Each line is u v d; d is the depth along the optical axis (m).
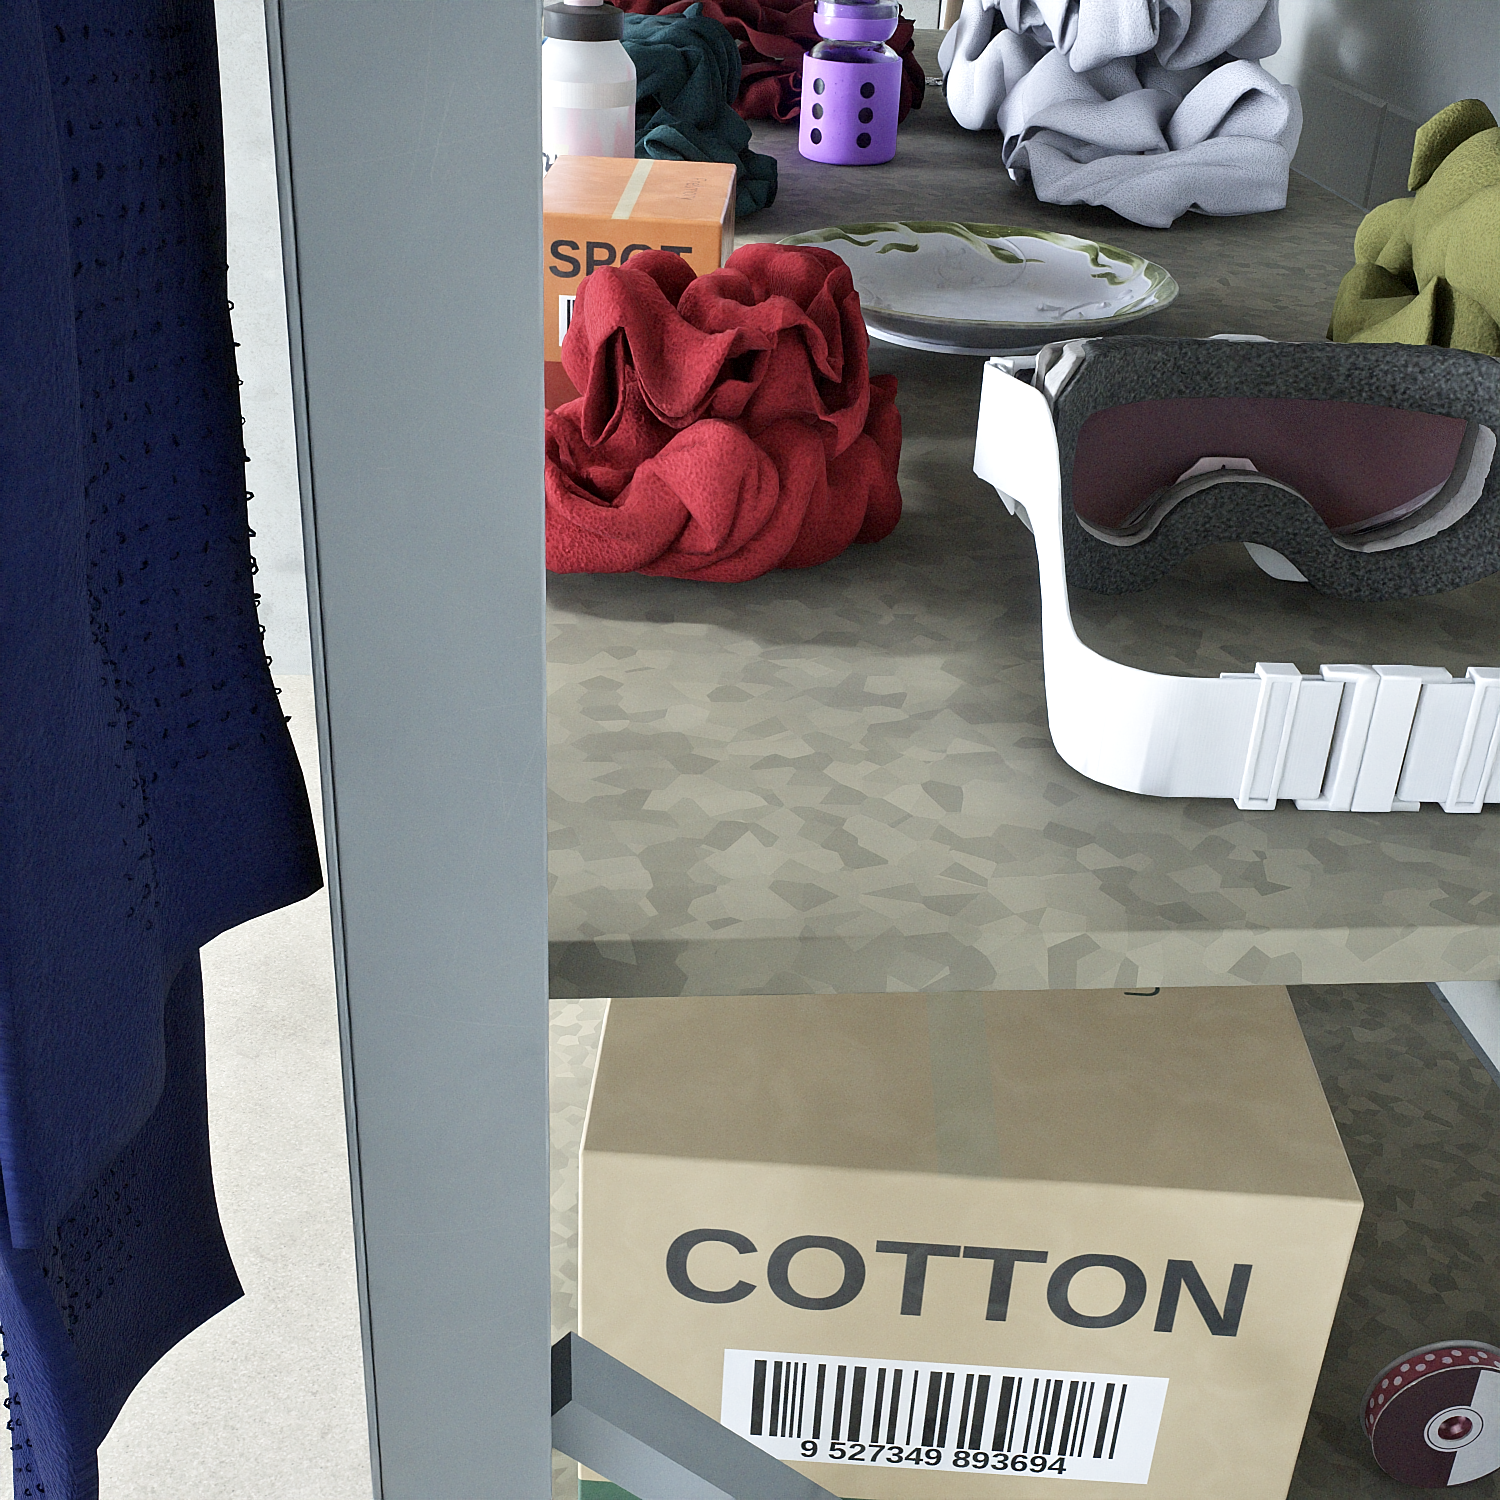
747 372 0.642
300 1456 2.026
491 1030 0.405
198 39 0.369
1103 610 0.662
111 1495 1.971
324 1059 2.630
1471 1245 0.992
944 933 0.476
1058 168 1.232
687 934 0.471
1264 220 1.246
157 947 0.335
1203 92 1.210
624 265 0.680
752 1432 0.729
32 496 0.257
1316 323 1.019
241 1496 1.977
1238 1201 0.663
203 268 0.340
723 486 0.622
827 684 0.600
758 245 0.701
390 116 0.313
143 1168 0.492
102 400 0.321
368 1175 0.421
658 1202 0.675
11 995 0.282
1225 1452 0.722
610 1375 0.503
